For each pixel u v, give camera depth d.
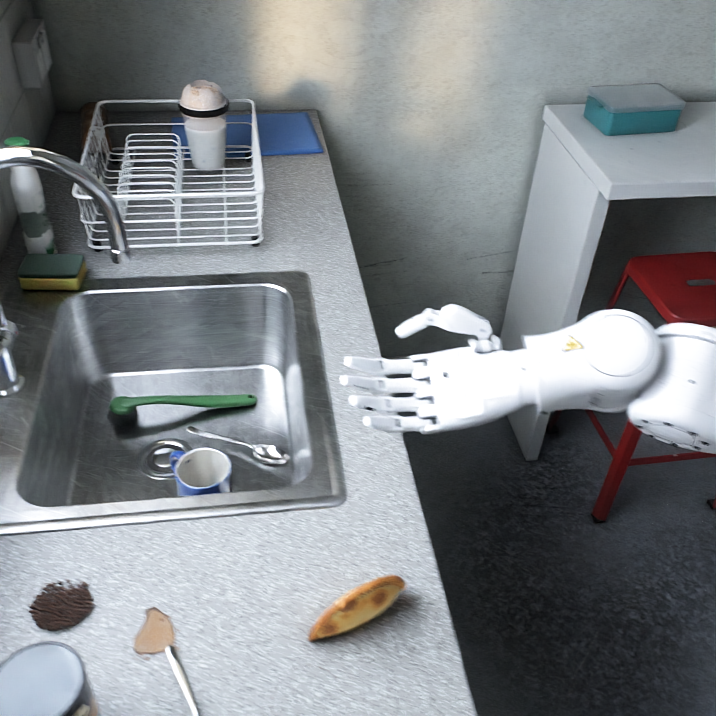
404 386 0.769
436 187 2.143
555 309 2.024
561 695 1.761
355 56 1.885
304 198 1.595
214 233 1.474
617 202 2.259
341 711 0.781
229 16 1.788
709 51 2.008
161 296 1.332
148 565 0.902
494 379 0.749
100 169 1.650
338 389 1.150
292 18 1.810
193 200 1.567
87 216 1.395
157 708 0.776
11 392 1.103
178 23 1.782
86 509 0.957
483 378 0.753
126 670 0.805
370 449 1.060
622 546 2.087
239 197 1.586
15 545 0.916
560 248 1.971
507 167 2.135
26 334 1.213
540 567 2.023
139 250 1.416
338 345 1.230
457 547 2.059
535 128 2.073
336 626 0.823
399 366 0.775
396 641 0.842
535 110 2.041
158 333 1.374
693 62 2.021
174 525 0.947
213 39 1.815
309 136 1.813
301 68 1.885
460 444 2.351
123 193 1.475
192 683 0.797
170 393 1.378
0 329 1.114
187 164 1.687
